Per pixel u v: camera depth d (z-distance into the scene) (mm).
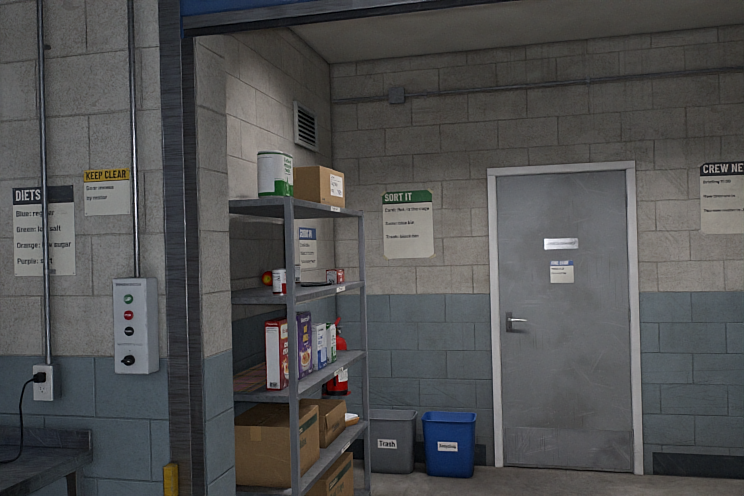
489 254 4636
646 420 4406
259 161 2909
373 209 4847
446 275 4721
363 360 3807
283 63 3987
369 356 4859
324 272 4665
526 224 4589
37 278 2253
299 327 3010
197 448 2101
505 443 4629
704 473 4322
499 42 4507
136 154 2131
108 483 2190
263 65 3684
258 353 3515
